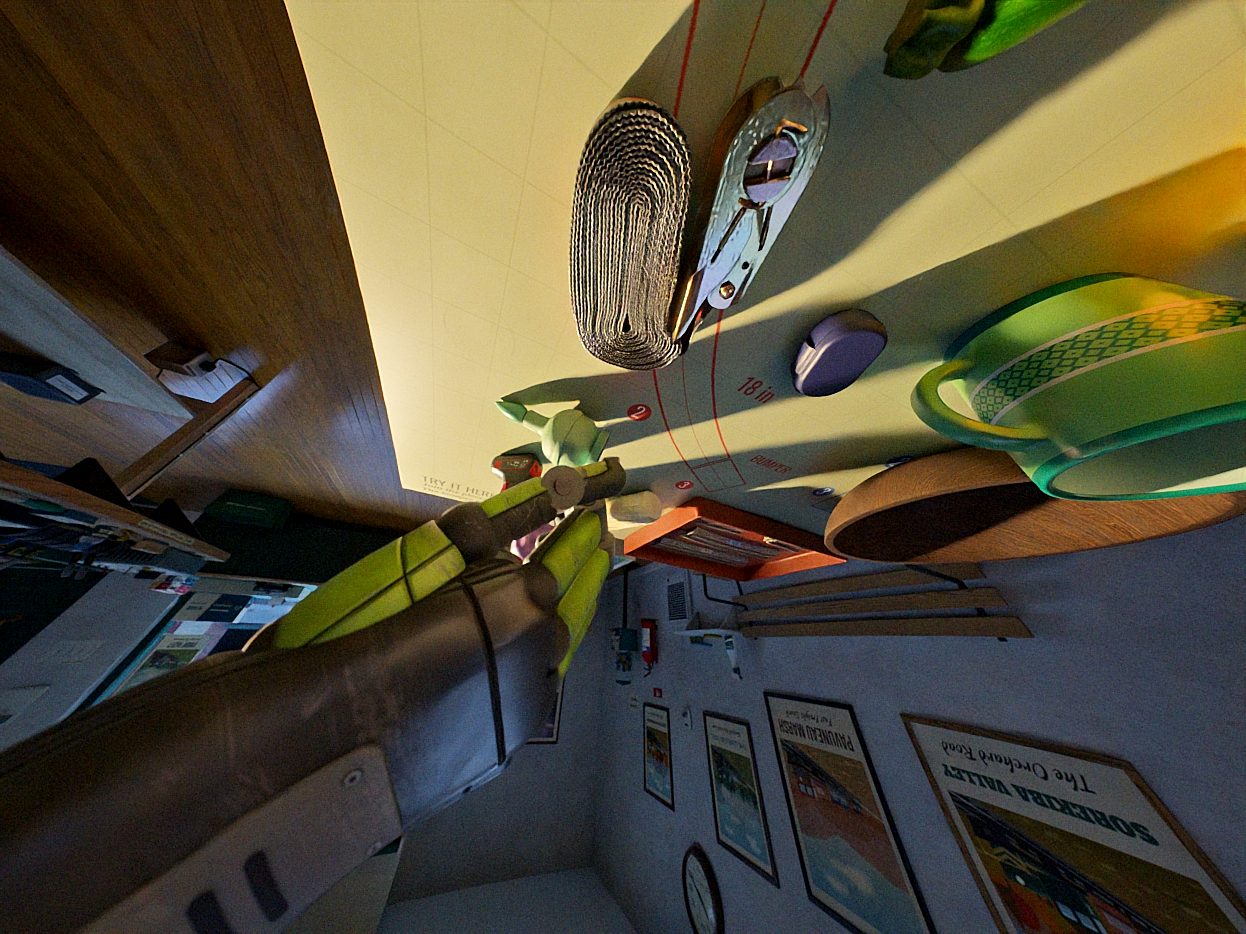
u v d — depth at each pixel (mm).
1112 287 185
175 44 731
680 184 146
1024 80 140
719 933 1951
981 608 1347
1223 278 198
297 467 2305
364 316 1214
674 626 3059
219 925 59
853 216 176
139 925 53
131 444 2174
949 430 199
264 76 745
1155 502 291
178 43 730
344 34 141
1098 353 171
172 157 884
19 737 2418
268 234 1007
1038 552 365
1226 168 163
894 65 120
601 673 4046
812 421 311
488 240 197
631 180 147
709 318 229
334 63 147
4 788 55
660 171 143
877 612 1679
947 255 189
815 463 370
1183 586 1087
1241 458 179
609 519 476
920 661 1497
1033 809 1191
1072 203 171
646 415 322
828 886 1595
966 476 266
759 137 124
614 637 3425
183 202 965
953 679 1401
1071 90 143
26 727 2440
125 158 901
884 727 1546
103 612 2756
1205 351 153
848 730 1654
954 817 1321
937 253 188
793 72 138
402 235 199
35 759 57
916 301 211
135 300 1255
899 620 1542
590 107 149
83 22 733
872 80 139
